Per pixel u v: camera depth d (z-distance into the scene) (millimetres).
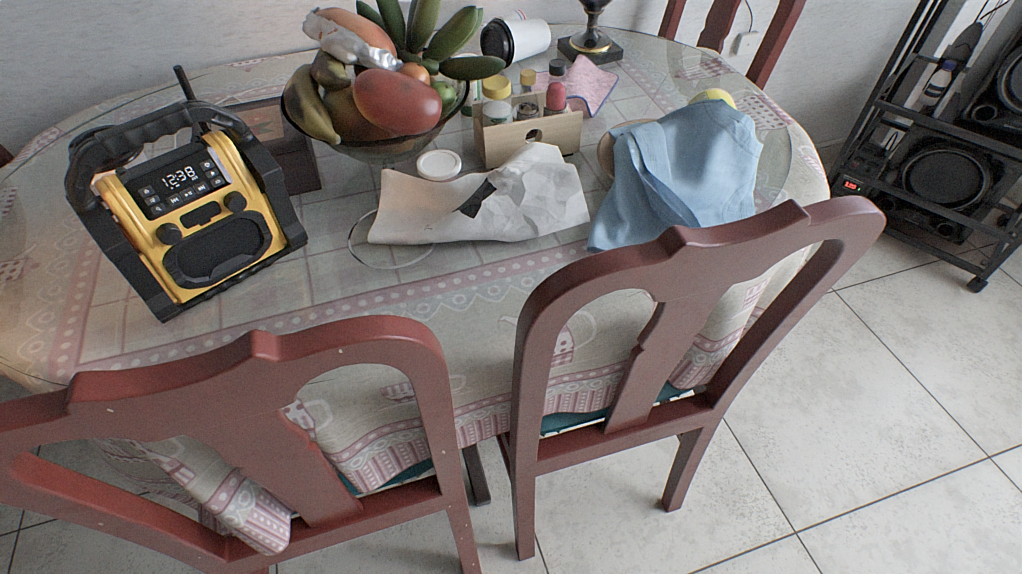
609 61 1160
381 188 843
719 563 1226
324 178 928
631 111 1051
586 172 931
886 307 1690
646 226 826
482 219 773
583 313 728
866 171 1797
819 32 1682
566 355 733
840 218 527
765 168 934
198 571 1226
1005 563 1220
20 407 402
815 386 1514
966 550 1238
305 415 646
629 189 816
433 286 769
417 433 770
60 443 1428
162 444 648
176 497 972
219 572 829
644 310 734
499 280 775
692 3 1474
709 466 1370
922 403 1477
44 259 811
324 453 711
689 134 849
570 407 870
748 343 818
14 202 894
